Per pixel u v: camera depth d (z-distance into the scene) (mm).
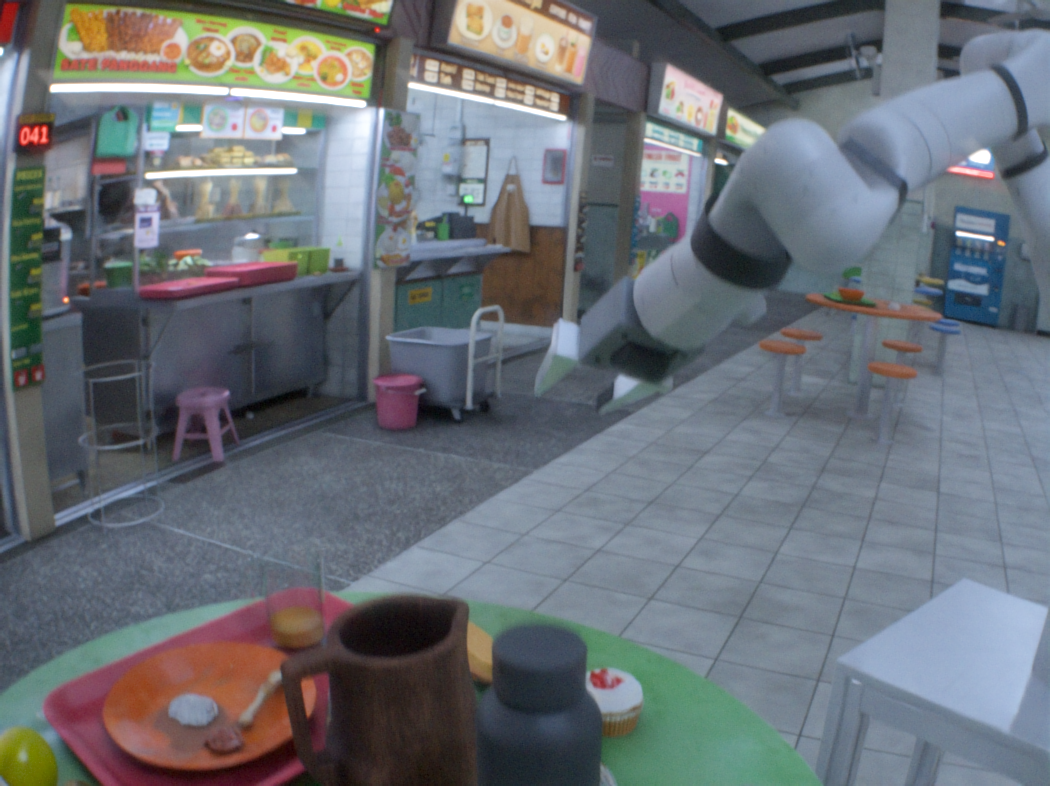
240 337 4256
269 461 3858
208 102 3595
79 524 2914
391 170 4592
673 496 3868
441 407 5044
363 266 4804
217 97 4736
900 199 550
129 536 2876
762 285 605
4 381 2497
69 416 3020
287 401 4958
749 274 594
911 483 4388
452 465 4021
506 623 1025
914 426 5641
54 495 3166
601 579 2983
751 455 4601
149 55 2807
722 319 650
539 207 7347
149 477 3490
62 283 2868
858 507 3947
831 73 12027
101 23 2461
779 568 3205
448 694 615
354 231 4760
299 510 3312
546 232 7393
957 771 2050
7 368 2470
